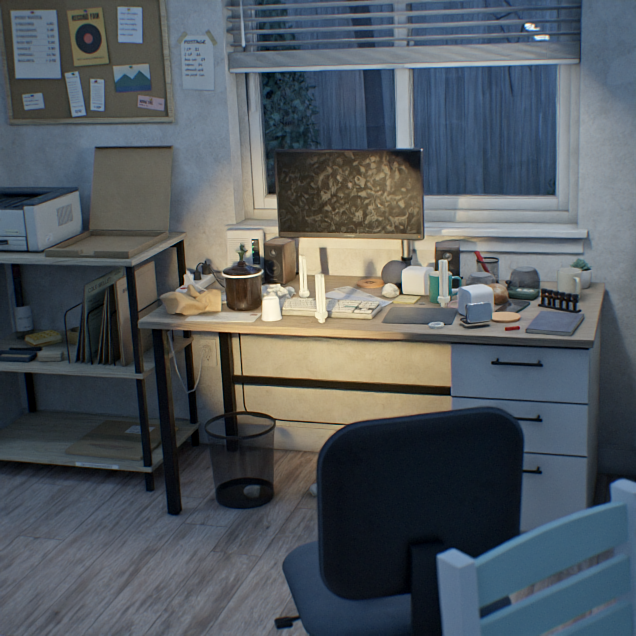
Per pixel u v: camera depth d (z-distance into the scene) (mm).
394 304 3878
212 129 4324
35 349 4457
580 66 3968
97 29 4335
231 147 4331
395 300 3897
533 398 3521
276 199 4088
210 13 4202
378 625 2395
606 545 2081
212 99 4291
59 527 4001
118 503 4172
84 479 4397
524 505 3627
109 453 4337
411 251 4226
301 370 4492
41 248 4194
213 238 4447
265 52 4204
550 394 3501
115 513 4091
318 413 4522
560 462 3552
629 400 4140
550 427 3530
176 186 4432
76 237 4339
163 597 3497
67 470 4491
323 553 2265
